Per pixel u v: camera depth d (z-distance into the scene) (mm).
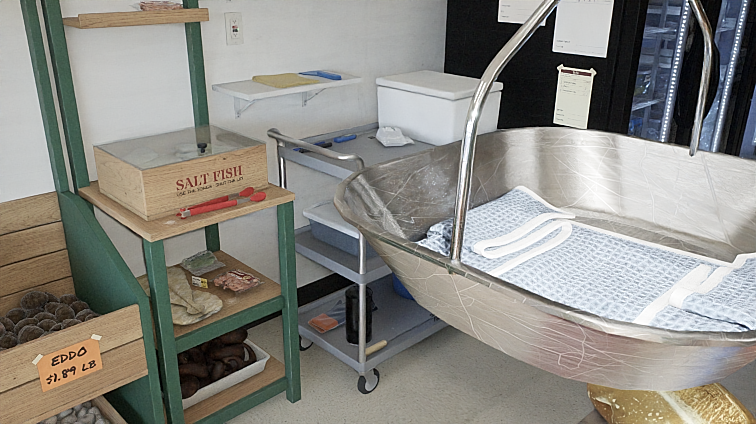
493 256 476
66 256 2133
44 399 1661
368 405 2323
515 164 602
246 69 2436
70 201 1982
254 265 2717
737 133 3250
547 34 2446
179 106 2288
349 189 462
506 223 518
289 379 2298
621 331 287
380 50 2886
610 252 486
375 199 488
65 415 2059
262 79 2403
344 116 2843
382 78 2507
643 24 2233
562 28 2394
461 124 2336
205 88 2290
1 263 2000
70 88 1977
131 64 2131
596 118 2386
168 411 1975
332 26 2663
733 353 300
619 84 2298
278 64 2529
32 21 1854
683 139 2775
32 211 2021
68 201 1997
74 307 2063
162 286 1821
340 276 3097
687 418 872
